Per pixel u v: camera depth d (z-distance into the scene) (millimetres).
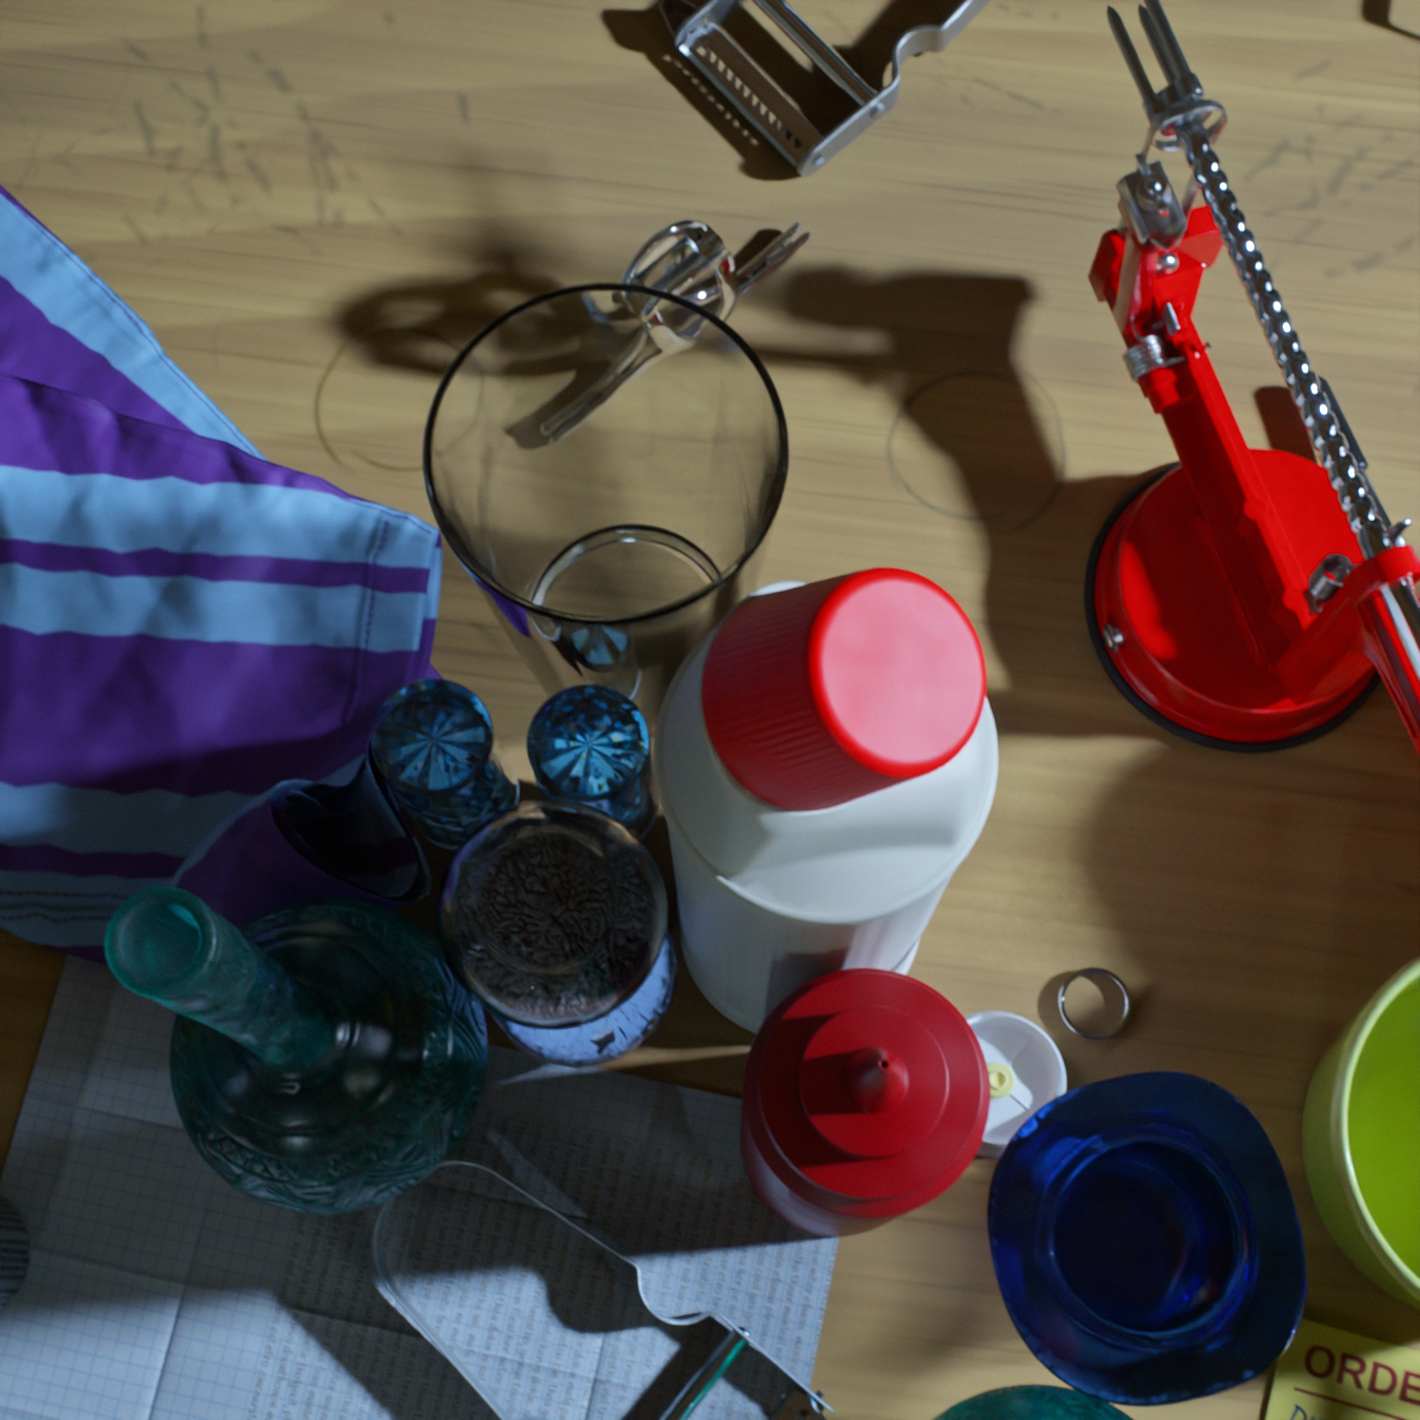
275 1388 621
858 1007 471
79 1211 633
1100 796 666
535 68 730
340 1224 632
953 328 706
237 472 686
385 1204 613
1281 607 635
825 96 728
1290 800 666
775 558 686
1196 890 659
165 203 717
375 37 733
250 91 727
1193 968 653
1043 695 674
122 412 695
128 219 715
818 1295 627
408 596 677
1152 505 663
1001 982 652
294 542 682
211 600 675
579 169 720
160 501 685
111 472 687
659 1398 620
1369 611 566
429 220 715
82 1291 627
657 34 733
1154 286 662
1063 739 671
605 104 727
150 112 725
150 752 664
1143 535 660
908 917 475
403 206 717
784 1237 632
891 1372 623
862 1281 629
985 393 700
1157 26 594
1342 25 735
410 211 716
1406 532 688
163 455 689
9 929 645
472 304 708
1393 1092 636
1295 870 661
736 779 407
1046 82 729
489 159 721
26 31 733
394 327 706
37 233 711
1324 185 720
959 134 724
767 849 427
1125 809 665
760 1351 613
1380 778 668
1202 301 709
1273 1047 647
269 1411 619
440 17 735
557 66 730
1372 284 710
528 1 736
